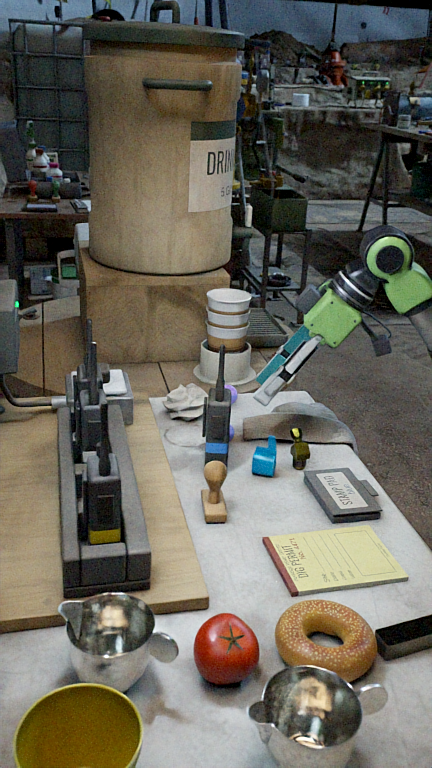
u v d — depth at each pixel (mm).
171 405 1240
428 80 11442
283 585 873
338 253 5476
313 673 670
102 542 818
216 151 1473
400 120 5438
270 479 1088
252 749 670
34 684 725
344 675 725
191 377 1519
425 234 6233
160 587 832
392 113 5739
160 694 720
